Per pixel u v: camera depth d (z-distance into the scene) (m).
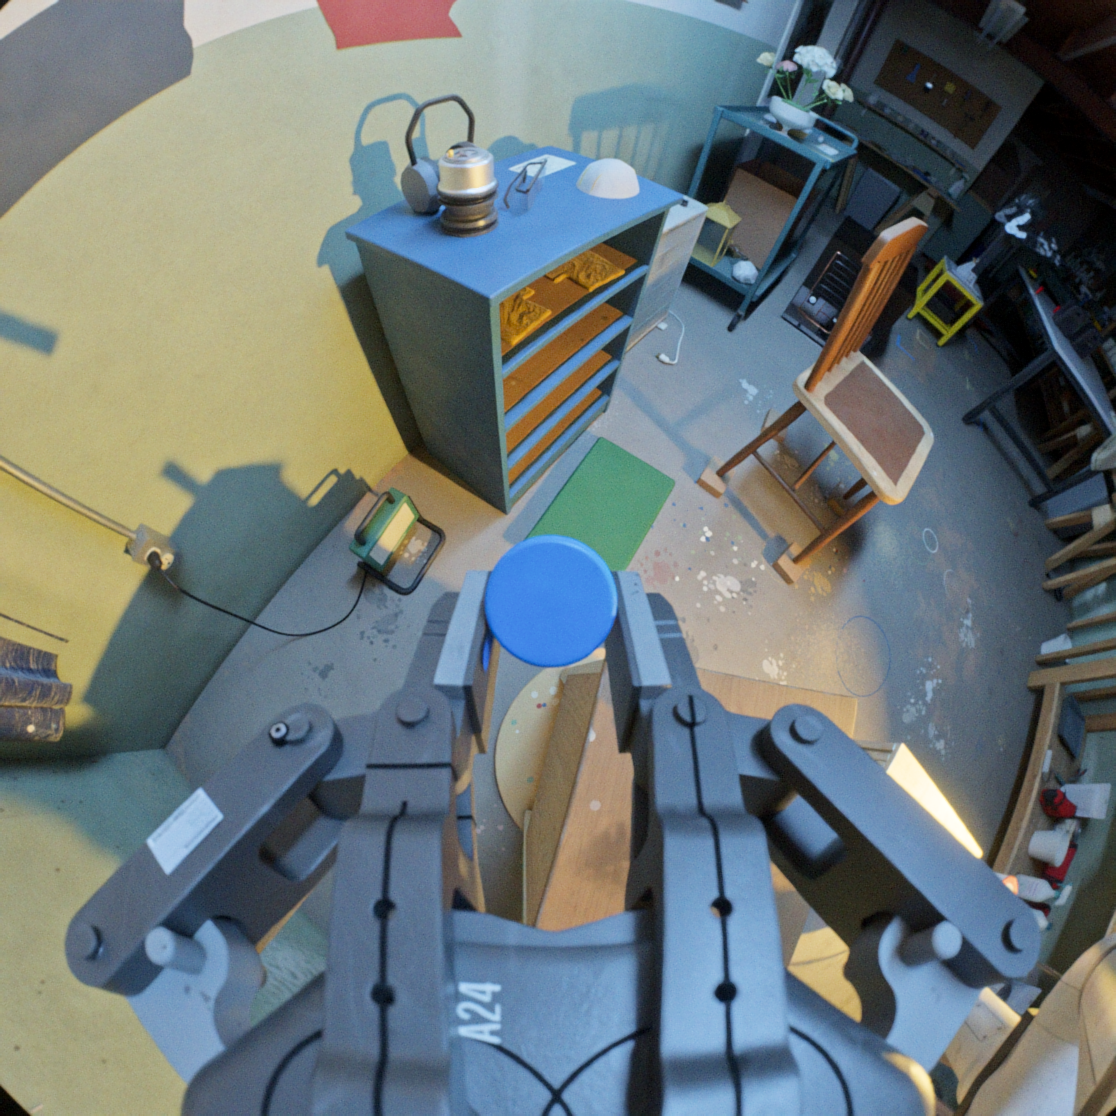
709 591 1.152
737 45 0.686
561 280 0.715
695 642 1.100
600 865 0.359
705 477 1.228
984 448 1.609
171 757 0.800
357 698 0.958
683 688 0.062
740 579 1.174
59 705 0.346
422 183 0.436
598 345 0.872
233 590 0.837
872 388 0.860
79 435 0.318
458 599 0.083
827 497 1.311
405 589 1.048
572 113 0.643
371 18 0.224
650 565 1.158
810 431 1.402
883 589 1.222
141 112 0.128
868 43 1.088
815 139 0.971
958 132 1.231
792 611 1.159
